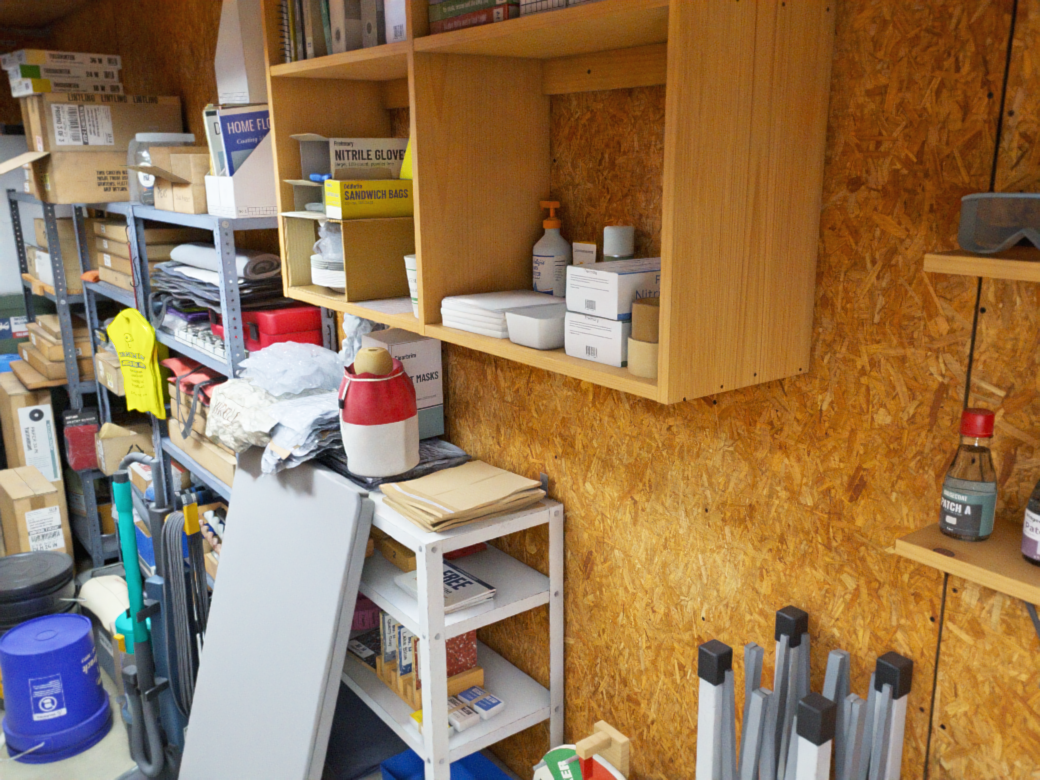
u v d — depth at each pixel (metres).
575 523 1.857
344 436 1.920
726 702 1.310
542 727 2.079
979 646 1.207
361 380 1.880
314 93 2.057
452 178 1.617
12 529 3.448
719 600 1.568
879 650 1.328
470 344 1.531
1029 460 1.116
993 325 1.124
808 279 1.300
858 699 1.233
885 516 1.284
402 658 1.979
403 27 1.574
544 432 1.891
